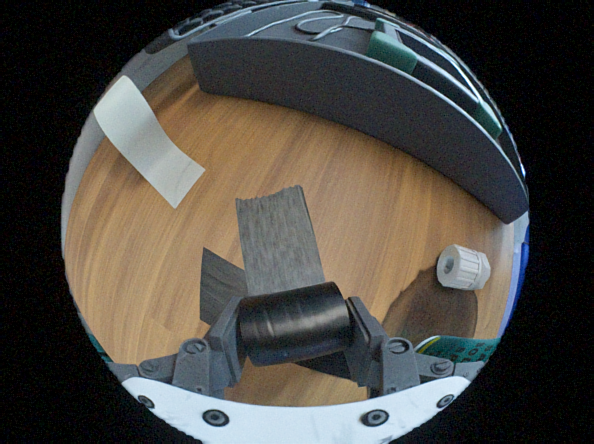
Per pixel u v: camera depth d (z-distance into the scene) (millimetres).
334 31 174
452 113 88
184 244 124
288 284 118
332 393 100
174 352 102
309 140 151
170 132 151
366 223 134
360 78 102
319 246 128
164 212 129
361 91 112
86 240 117
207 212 131
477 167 111
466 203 145
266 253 124
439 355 79
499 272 126
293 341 76
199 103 163
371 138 156
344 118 142
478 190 130
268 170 142
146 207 130
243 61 114
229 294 116
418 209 139
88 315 94
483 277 97
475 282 97
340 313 80
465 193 148
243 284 118
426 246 131
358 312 84
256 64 116
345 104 129
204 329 109
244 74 128
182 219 129
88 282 106
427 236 133
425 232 134
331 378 103
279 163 144
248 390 98
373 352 65
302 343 77
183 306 112
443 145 117
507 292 119
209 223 129
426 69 113
